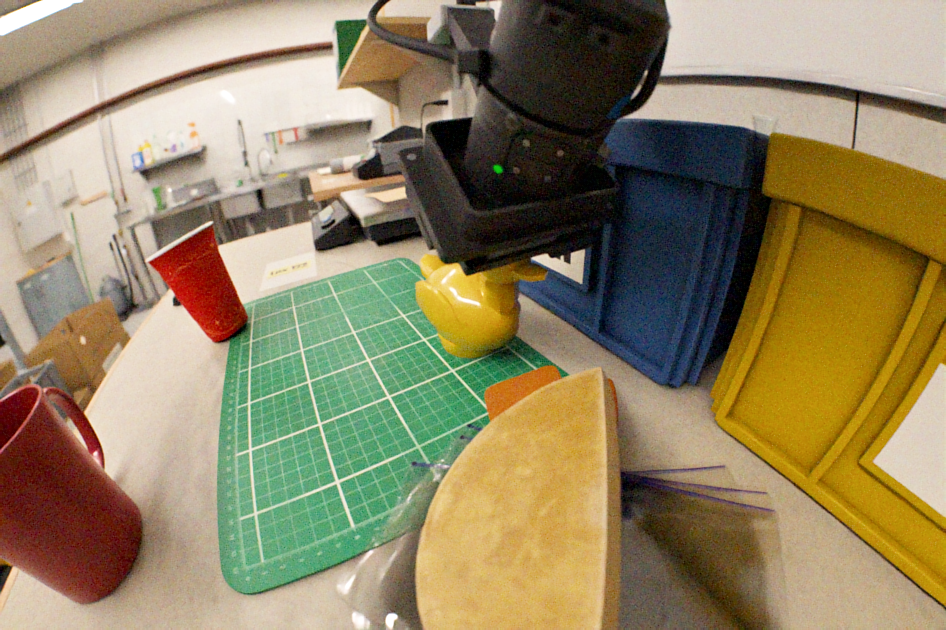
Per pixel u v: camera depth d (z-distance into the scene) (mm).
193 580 101
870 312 84
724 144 123
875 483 80
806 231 106
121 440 171
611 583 75
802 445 122
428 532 108
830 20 159
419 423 199
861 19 128
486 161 132
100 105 1664
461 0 164
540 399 144
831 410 106
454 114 957
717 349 212
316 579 115
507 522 98
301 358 263
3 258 1354
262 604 100
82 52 1330
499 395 199
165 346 293
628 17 61
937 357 54
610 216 169
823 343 108
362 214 484
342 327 305
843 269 93
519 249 167
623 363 240
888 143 168
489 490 113
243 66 2408
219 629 84
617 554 89
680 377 195
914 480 59
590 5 65
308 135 3052
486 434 141
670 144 149
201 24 1958
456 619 75
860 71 159
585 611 64
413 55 877
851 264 89
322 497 152
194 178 2642
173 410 207
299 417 204
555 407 135
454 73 922
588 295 258
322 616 101
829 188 86
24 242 1582
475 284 225
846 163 76
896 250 69
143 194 2396
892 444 71
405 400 217
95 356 1026
